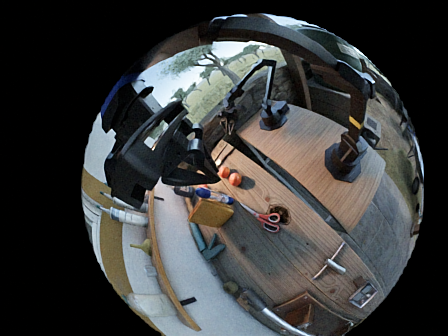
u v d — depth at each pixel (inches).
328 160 15.61
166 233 15.99
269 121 22.94
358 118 4.85
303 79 23.83
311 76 29.29
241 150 41.10
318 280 8.98
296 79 24.98
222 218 17.69
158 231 14.50
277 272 12.33
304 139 19.34
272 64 9.68
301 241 12.43
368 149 11.29
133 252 6.20
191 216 14.05
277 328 6.33
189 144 2.83
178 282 9.44
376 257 13.97
